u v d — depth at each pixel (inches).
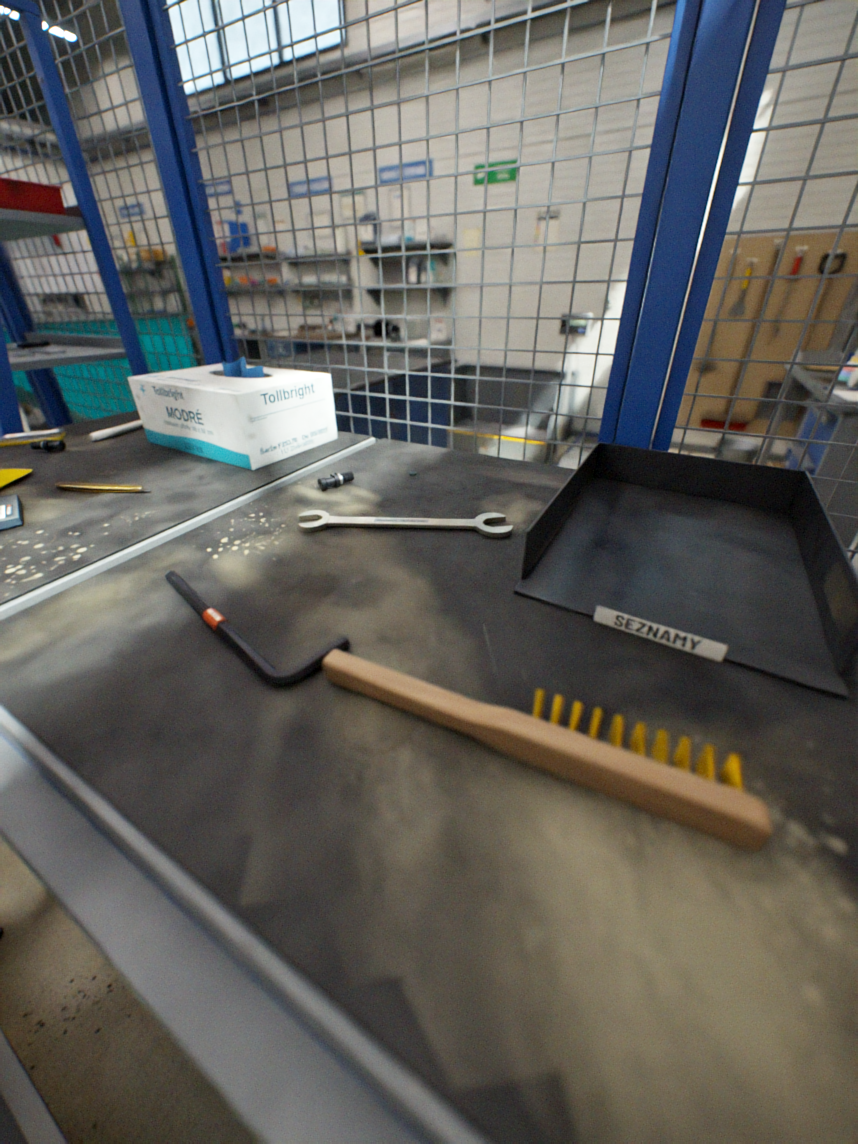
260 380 31.17
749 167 117.16
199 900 8.60
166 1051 32.65
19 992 35.53
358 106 157.77
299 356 91.15
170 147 34.23
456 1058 6.68
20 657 14.29
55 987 35.76
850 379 78.22
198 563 19.19
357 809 9.93
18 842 11.41
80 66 210.19
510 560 19.08
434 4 135.06
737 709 12.17
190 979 9.08
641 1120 6.16
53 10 204.24
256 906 8.38
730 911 8.20
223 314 39.75
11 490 26.80
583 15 120.34
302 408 31.68
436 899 8.44
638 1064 6.61
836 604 14.29
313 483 27.17
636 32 116.84
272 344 195.49
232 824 9.69
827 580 15.49
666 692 12.71
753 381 135.23
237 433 28.47
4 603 17.01
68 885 10.56
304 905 8.38
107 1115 30.13
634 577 17.56
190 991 8.92
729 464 22.98
